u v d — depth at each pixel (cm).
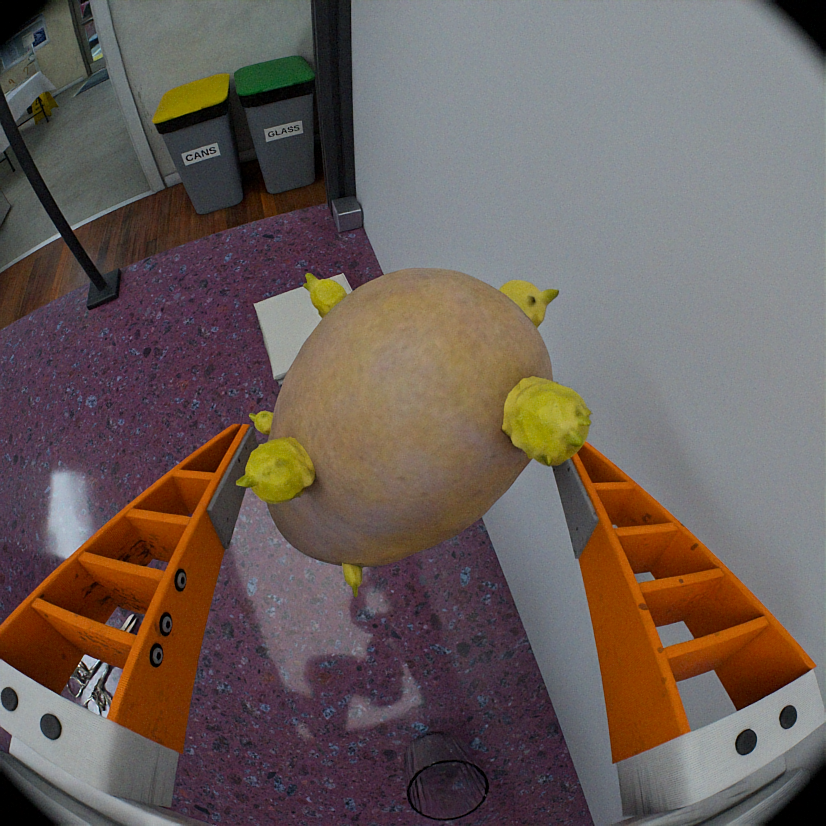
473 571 41.1
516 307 6.7
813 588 7.8
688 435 13.4
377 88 33.8
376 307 6.2
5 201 182.9
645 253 13.0
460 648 37.7
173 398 47.2
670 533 7.1
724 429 11.5
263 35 132.1
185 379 48.3
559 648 30.5
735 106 6.7
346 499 7.0
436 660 37.1
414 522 7.1
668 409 14.2
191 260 56.7
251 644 36.5
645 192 11.8
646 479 16.5
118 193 186.9
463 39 17.5
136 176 193.6
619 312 15.5
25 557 36.4
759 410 9.9
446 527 7.5
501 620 39.0
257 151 157.3
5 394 45.6
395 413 5.9
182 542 6.5
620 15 8.2
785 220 7.0
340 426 6.3
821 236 6.0
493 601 39.9
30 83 197.5
